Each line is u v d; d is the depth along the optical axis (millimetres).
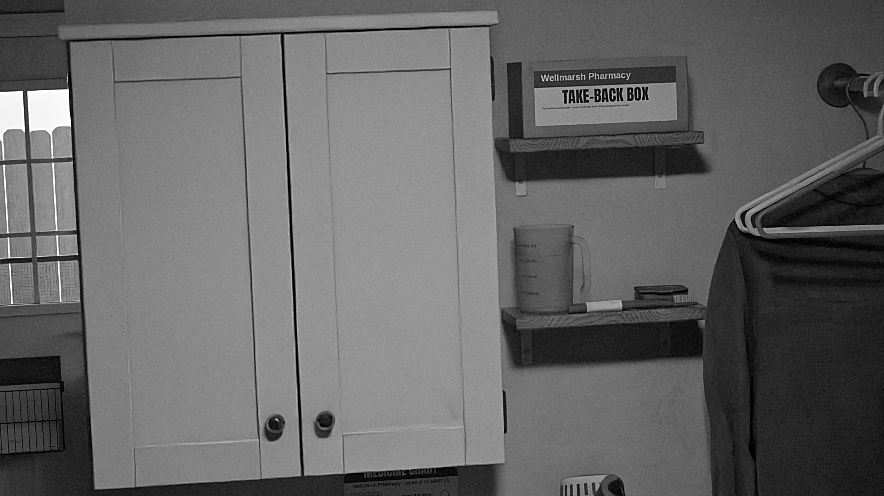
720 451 2627
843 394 2677
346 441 2581
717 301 2625
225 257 2548
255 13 2666
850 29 2778
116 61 2502
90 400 2532
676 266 2772
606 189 2750
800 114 2778
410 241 2578
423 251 2581
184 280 2543
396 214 2573
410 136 2567
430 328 2591
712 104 2760
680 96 2636
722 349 2630
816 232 2519
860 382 2682
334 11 2680
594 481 2684
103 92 2503
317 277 2558
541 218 2741
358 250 2570
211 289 2549
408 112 2564
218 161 2537
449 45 2558
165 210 2533
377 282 2577
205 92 2527
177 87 2522
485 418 2603
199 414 2560
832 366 2669
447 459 2601
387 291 2579
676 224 2767
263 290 2550
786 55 2769
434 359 2595
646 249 2764
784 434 2648
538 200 2738
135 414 2549
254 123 2532
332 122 2552
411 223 2576
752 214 2550
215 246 2545
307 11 2675
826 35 2774
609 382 2773
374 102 2557
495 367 2599
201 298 2548
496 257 2588
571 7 2723
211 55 2518
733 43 2757
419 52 2553
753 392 2667
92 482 2688
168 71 2512
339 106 2551
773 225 2631
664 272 2771
